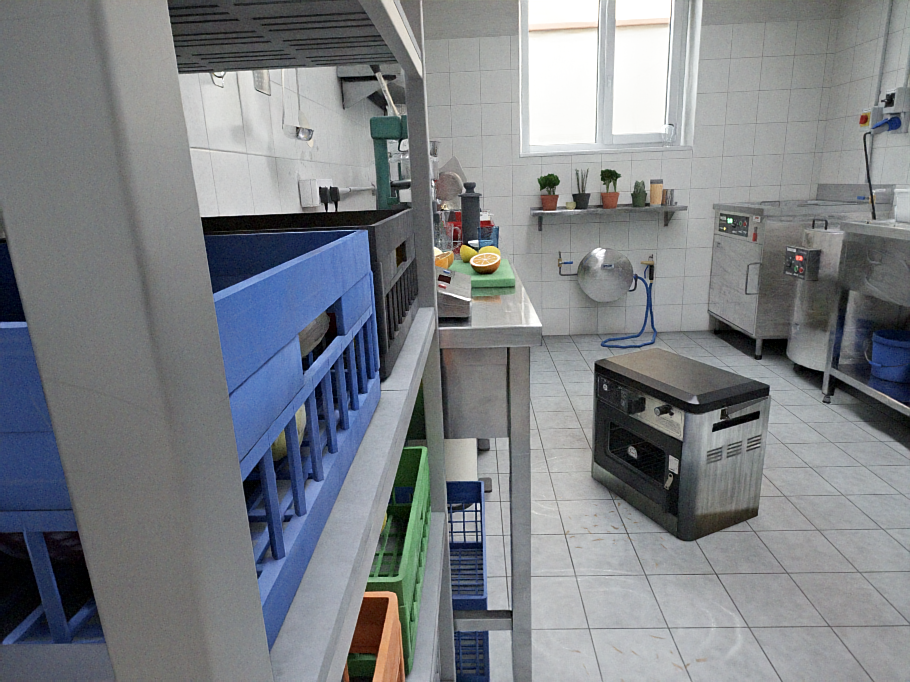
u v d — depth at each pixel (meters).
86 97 0.109
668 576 1.620
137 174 0.116
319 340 0.486
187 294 0.135
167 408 0.127
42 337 0.123
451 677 1.127
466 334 0.995
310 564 0.308
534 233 3.943
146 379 0.125
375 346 0.516
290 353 0.284
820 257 2.808
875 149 3.249
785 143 3.737
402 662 0.614
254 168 1.398
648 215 3.887
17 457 0.188
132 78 0.115
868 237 2.408
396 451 0.473
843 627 1.416
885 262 2.312
